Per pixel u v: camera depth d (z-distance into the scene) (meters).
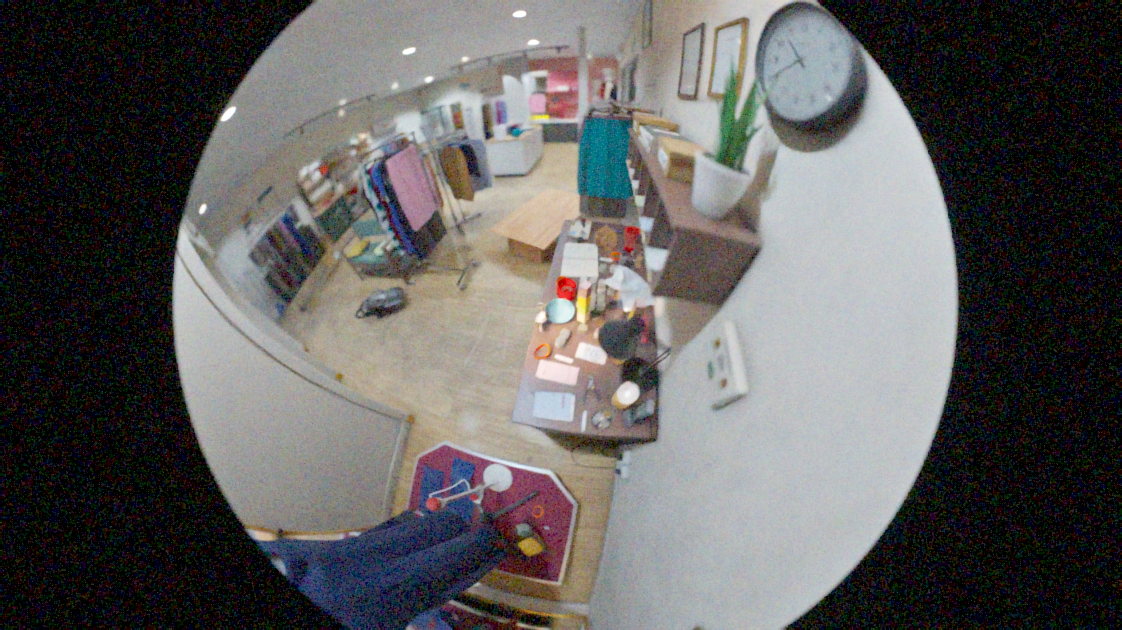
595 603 0.481
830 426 0.112
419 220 1.597
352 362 1.664
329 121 1.997
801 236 0.214
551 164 4.443
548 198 2.697
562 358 0.949
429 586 0.153
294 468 0.293
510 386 1.619
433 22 0.730
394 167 1.153
